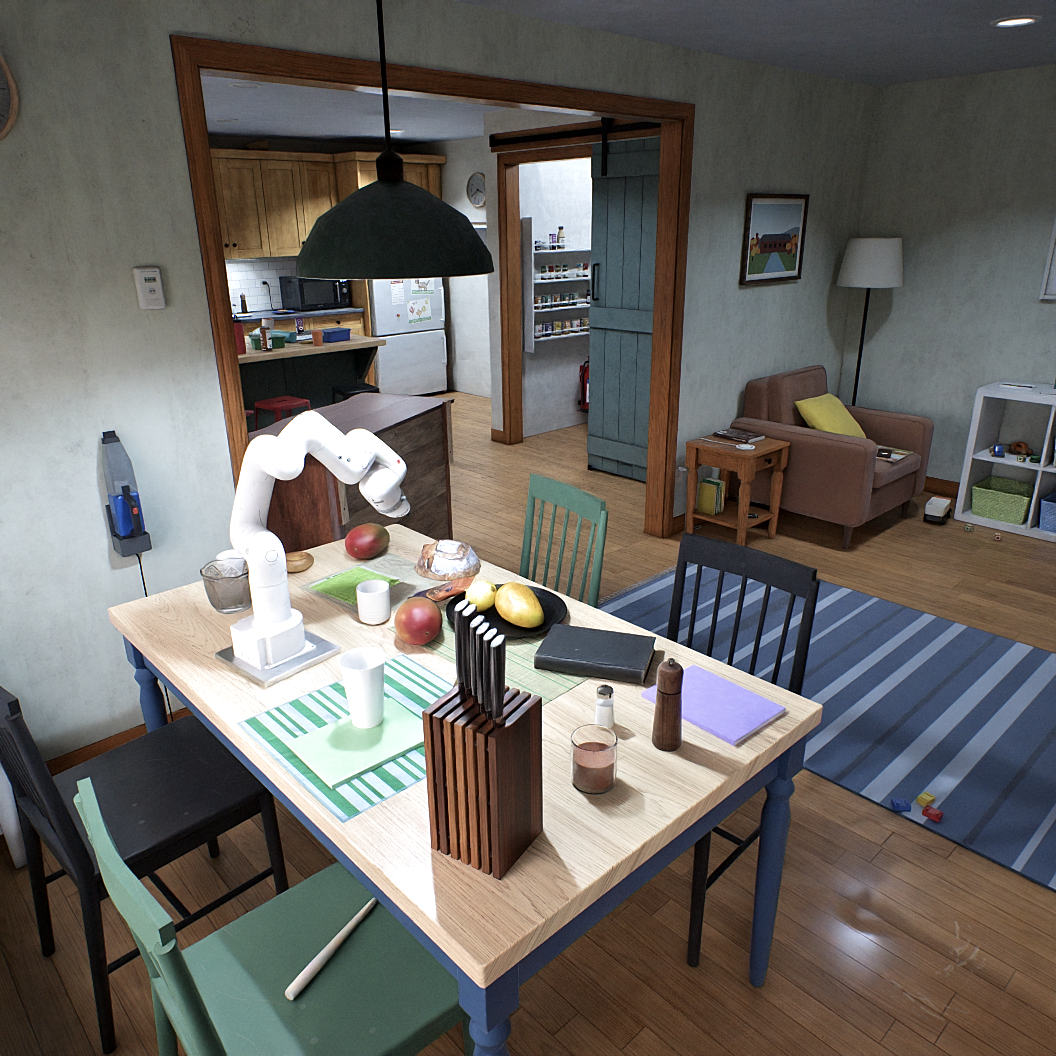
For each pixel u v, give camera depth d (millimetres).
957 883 2183
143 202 2368
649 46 3574
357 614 2055
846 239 5135
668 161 3942
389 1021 1330
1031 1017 1816
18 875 2256
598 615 2034
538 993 1889
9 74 2048
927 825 2384
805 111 4491
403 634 1855
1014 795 2502
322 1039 1302
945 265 4882
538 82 3217
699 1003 1860
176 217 2438
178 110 2370
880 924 2060
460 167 7763
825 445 4279
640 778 1438
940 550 4355
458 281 8197
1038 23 3351
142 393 2497
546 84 3227
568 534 4651
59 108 2174
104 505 2503
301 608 2094
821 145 4681
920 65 4249
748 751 1507
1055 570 4090
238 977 1412
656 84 3661
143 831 1756
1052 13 3187
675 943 2015
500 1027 1189
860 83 4796
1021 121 4428
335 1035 1308
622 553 4375
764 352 4816
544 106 3281
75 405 2379
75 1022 1836
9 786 2202
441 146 7885
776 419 4620
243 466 1805
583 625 1985
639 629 1961
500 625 1967
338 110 5618
